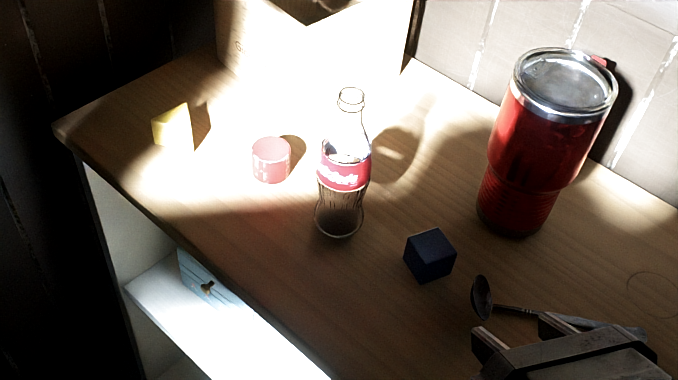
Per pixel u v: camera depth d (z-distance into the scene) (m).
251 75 0.811
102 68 0.899
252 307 0.635
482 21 0.799
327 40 0.715
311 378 0.919
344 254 0.666
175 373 1.251
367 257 0.666
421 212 0.711
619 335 0.437
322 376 0.922
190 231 0.673
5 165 0.867
